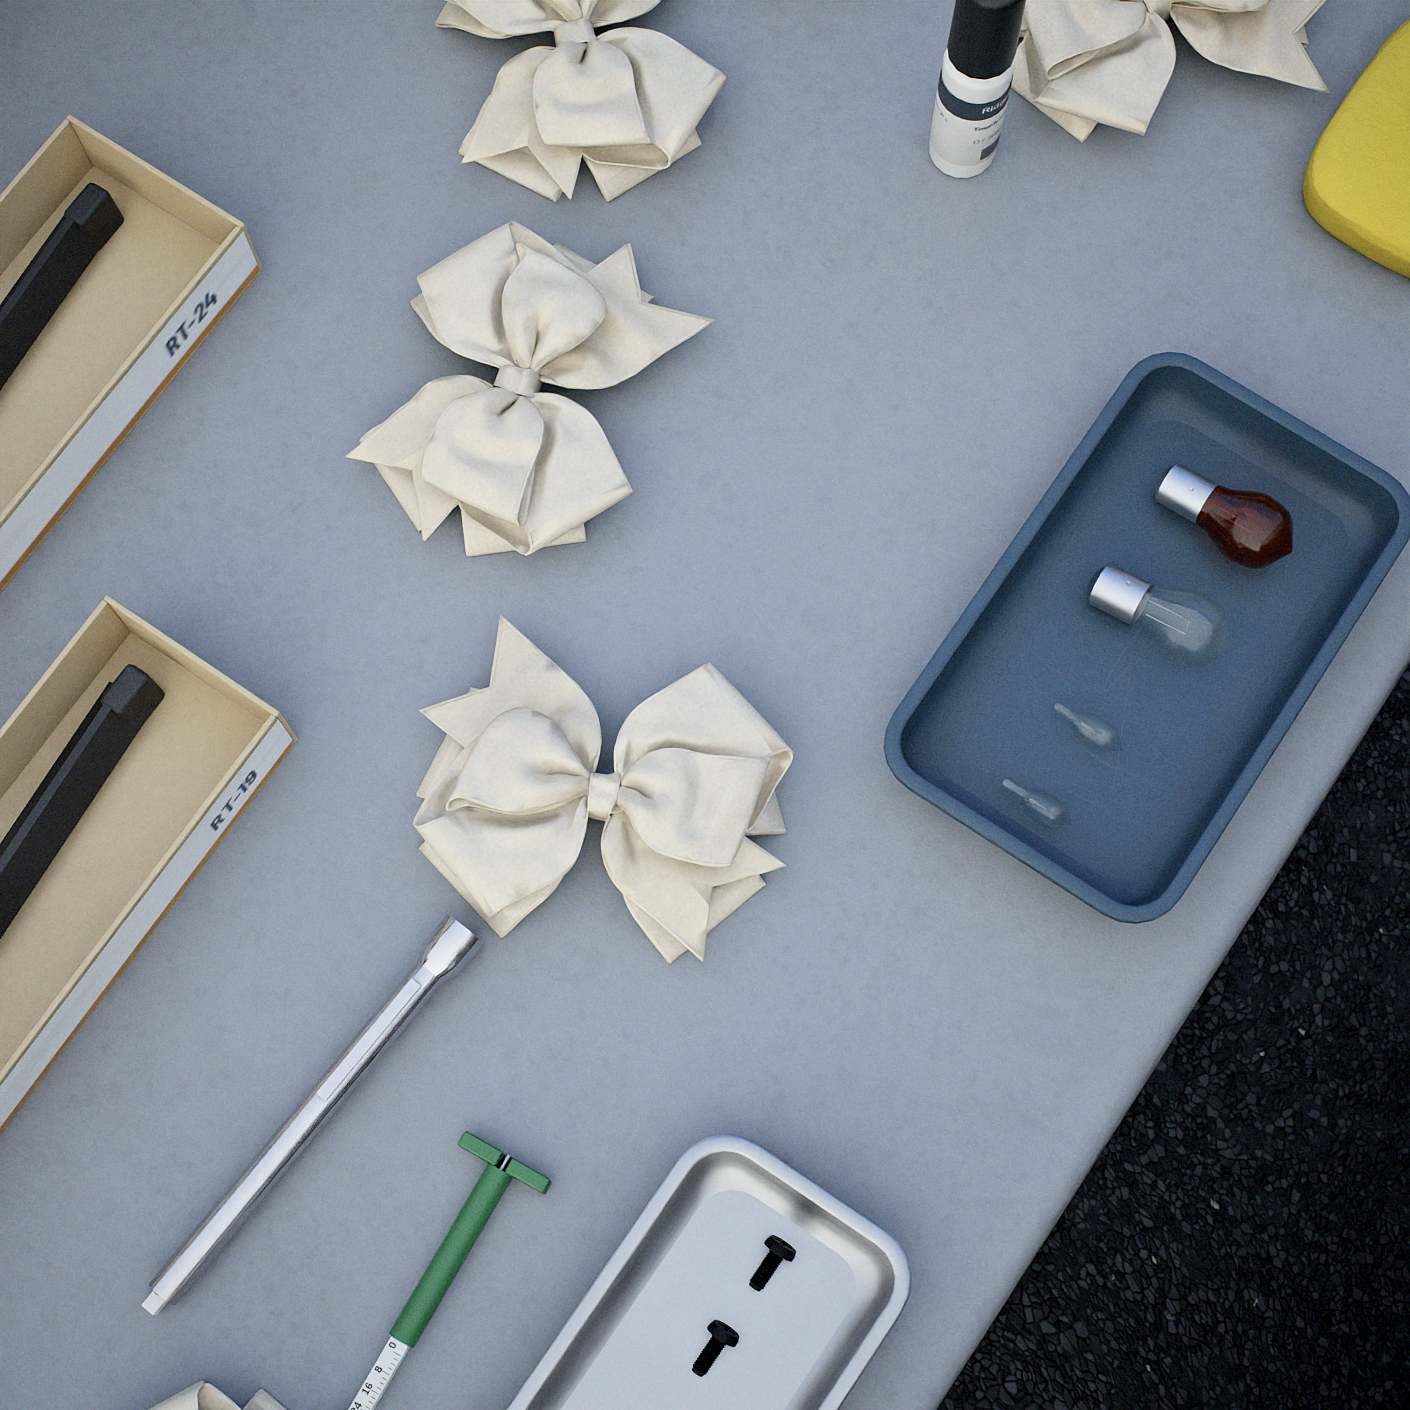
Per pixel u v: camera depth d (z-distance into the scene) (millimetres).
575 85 751
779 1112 684
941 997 693
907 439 743
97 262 763
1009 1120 683
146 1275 673
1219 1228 1394
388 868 706
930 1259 672
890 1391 662
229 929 702
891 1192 677
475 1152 674
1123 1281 1386
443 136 776
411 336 756
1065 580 725
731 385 749
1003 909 700
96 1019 695
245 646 727
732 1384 659
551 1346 649
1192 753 709
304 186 772
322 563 734
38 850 695
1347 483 724
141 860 706
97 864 706
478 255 740
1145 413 739
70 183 767
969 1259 672
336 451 745
